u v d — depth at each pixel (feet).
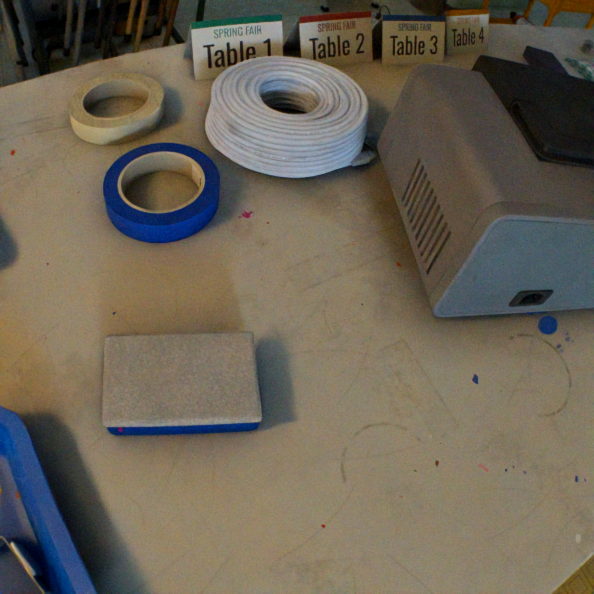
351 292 1.431
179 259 1.405
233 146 1.567
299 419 1.198
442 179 1.228
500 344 1.409
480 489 1.153
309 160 1.550
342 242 1.530
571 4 6.071
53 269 1.321
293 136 1.504
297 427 1.186
